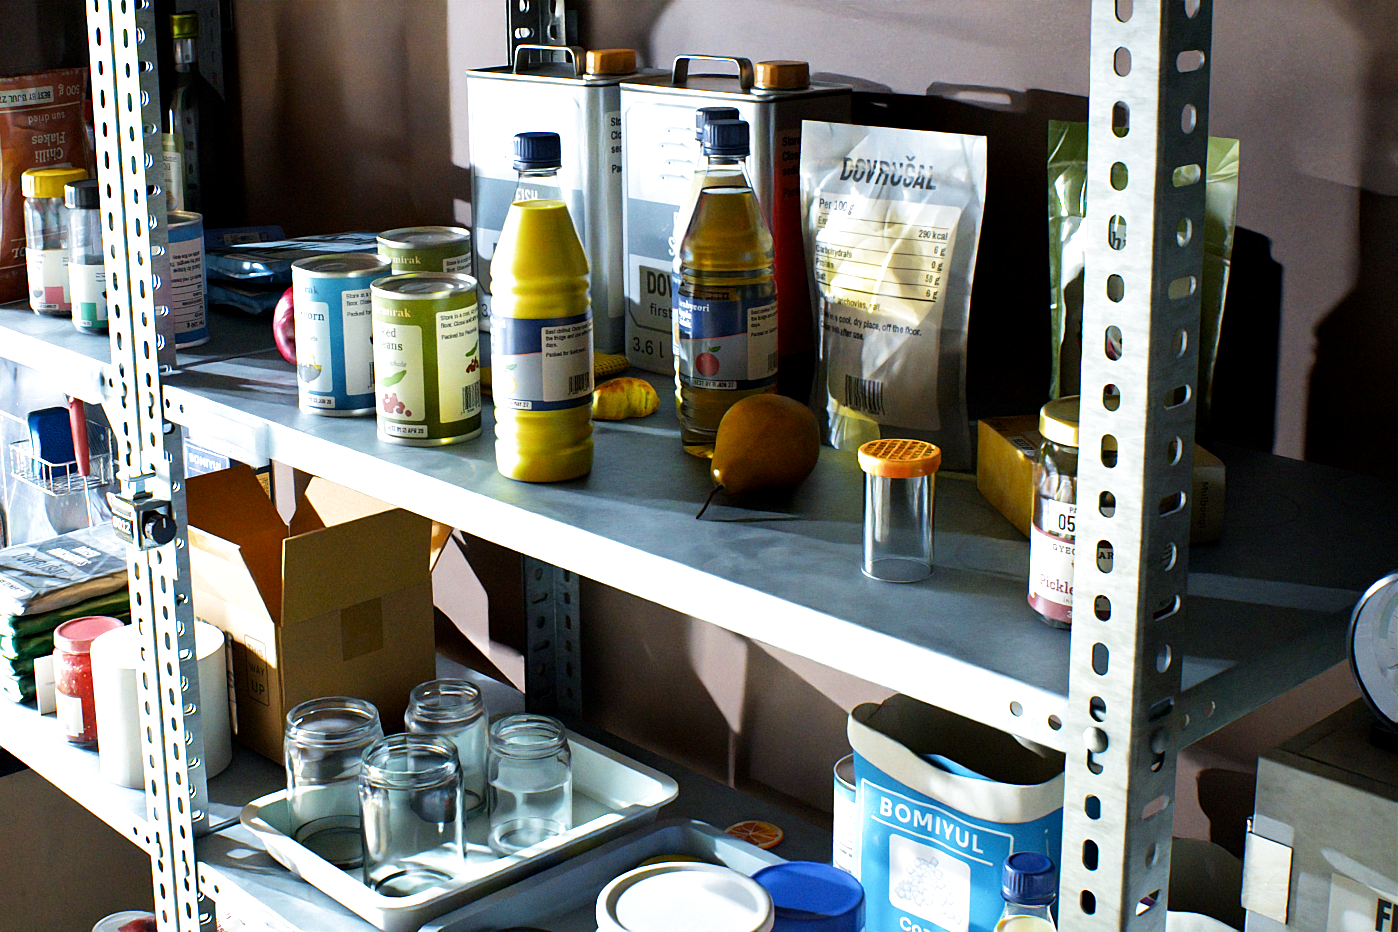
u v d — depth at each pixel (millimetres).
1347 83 1235
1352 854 872
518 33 1838
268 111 2240
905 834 1373
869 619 1024
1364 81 1226
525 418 1269
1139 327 852
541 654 1929
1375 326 1246
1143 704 887
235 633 1853
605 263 1607
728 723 1792
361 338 1444
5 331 1791
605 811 1722
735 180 1369
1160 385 856
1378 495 1197
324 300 1436
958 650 978
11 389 2895
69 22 2194
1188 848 1312
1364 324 1252
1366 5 1216
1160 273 843
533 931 1497
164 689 1647
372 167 2096
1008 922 1176
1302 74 1258
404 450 1361
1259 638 978
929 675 982
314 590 1814
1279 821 899
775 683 1736
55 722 1946
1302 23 1253
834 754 1692
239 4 2253
